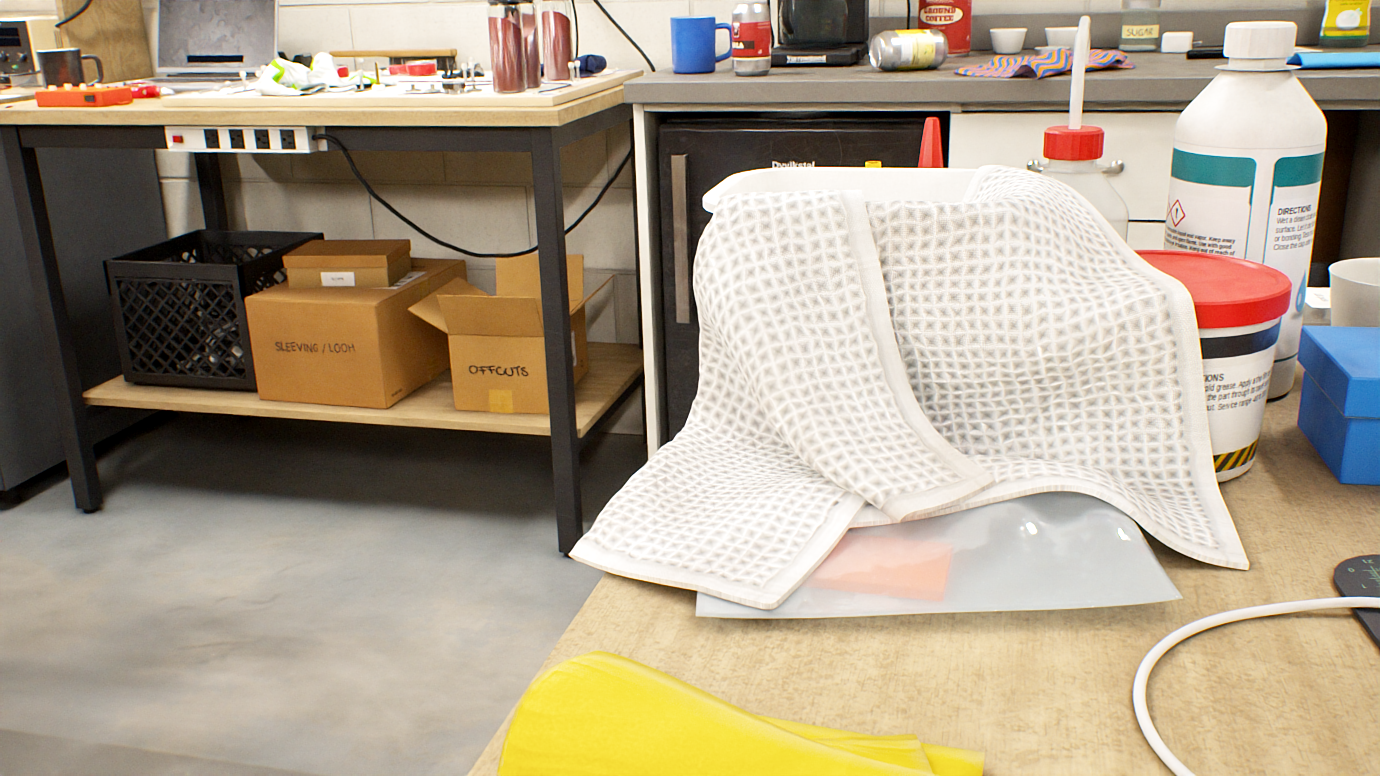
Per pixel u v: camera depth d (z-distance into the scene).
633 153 2.717
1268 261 0.615
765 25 2.088
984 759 0.364
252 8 2.750
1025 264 0.524
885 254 0.537
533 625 2.162
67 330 2.568
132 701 1.973
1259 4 2.398
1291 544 0.489
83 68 2.553
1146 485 0.539
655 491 0.530
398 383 2.548
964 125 2.008
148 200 3.069
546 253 2.212
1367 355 0.551
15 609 2.276
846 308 0.537
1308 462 0.565
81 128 2.379
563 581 2.314
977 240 0.524
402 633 2.149
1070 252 0.539
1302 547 0.486
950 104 2.023
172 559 2.452
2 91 2.759
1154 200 1.971
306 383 2.546
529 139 2.158
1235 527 0.504
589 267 2.919
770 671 0.412
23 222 2.474
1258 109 0.600
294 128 2.227
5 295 2.649
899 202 0.532
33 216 2.465
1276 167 0.601
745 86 2.055
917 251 0.532
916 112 2.189
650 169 2.213
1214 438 0.533
